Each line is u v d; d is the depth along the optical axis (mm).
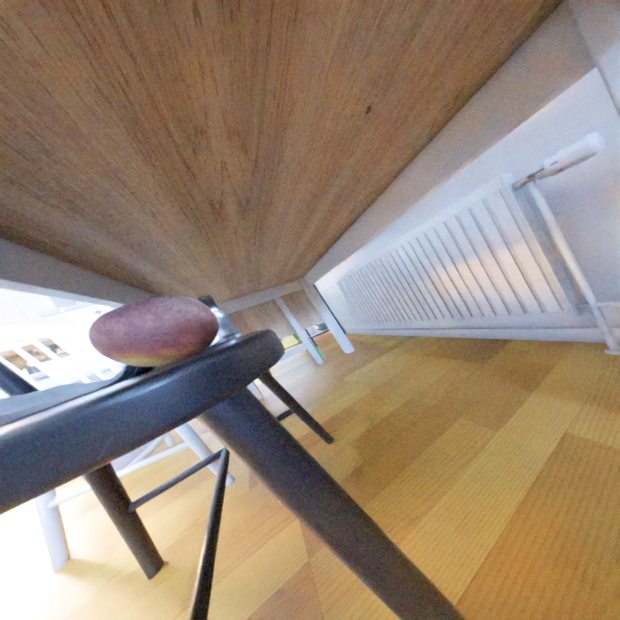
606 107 325
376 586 104
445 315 707
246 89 158
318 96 184
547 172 361
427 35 167
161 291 530
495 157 455
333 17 136
